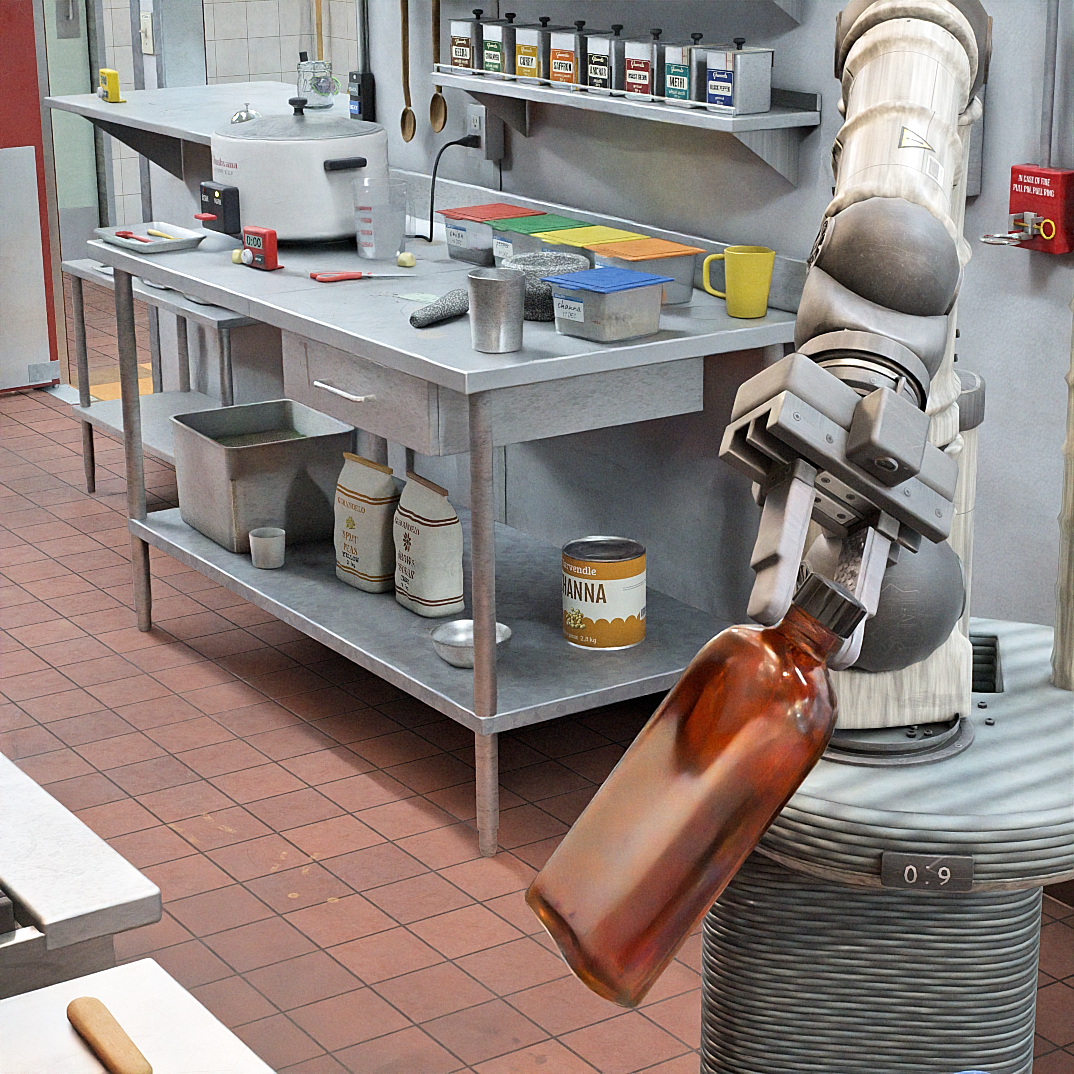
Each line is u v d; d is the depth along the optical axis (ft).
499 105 15.971
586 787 14.554
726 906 5.948
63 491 21.192
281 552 16.018
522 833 13.899
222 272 15.414
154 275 15.759
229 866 13.497
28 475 21.731
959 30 4.417
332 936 12.632
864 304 3.832
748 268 13.687
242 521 16.257
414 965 12.301
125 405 16.940
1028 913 5.862
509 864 13.486
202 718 15.748
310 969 12.269
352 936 12.630
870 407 3.630
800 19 13.503
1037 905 5.897
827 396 3.648
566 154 15.798
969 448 5.678
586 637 14.365
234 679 16.464
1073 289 12.092
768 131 13.570
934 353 3.808
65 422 23.663
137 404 16.963
